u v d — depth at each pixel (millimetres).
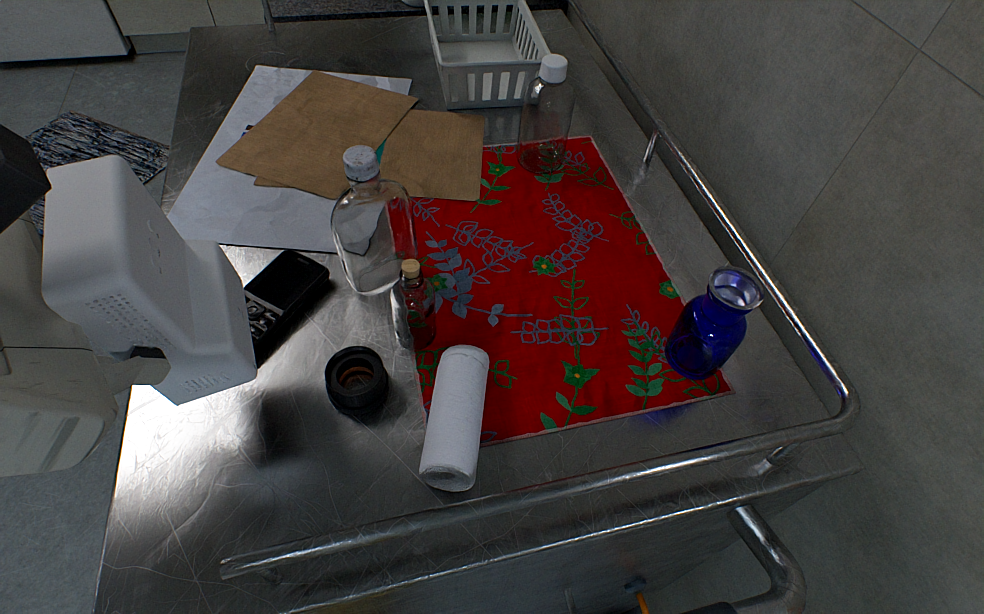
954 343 473
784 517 728
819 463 478
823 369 472
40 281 299
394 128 725
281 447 455
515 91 795
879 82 503
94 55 2436
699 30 744
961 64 434
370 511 428
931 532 522
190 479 434
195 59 798
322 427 468
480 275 581
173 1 2375
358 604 437
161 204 616
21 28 2290
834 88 551
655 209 665
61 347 272
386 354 516
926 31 456
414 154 695
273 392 484
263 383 489
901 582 564
